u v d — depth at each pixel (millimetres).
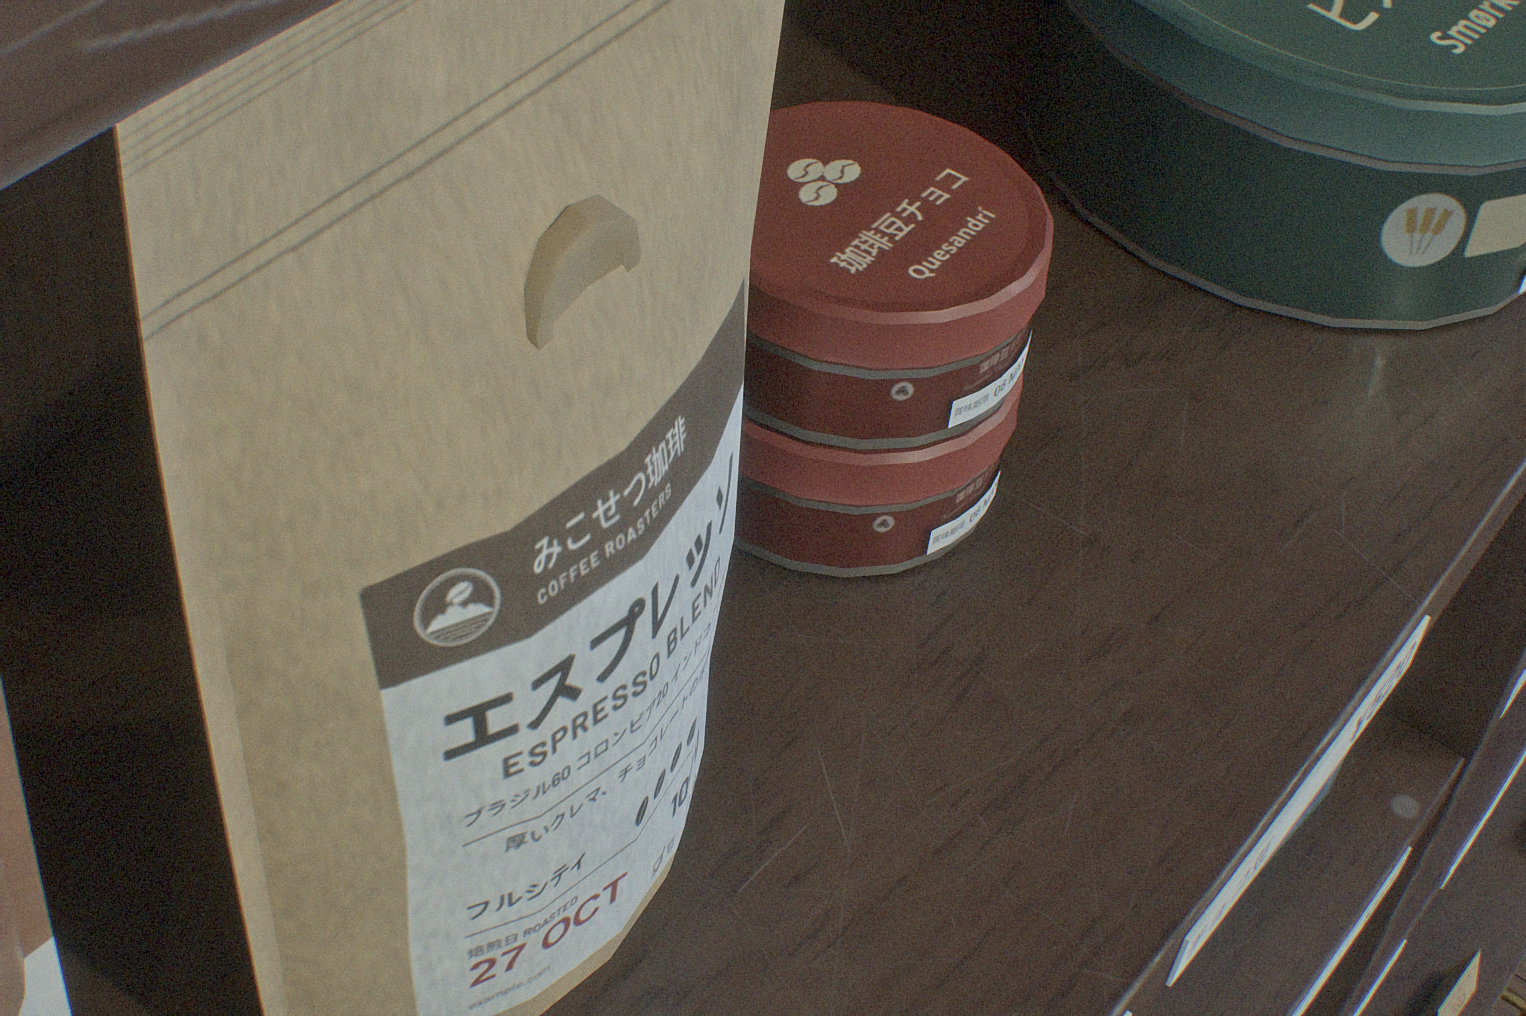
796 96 561
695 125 294
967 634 430
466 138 259
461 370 265
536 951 341
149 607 417
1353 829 747
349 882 306
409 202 253
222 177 227
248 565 260
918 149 430
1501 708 764
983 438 425
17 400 431
